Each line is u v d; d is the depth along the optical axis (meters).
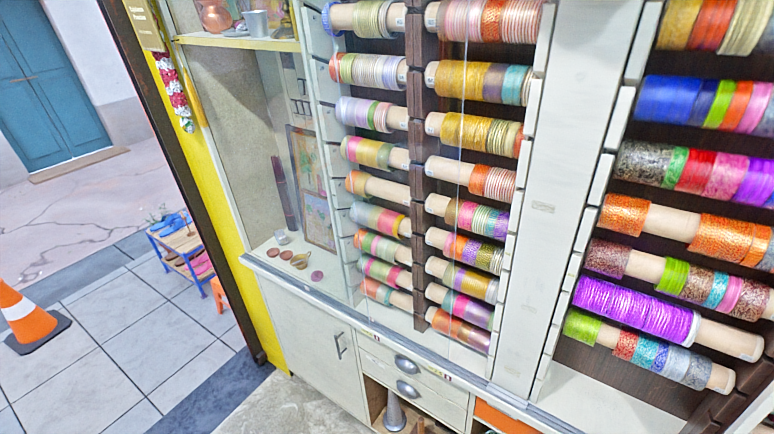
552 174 0.601
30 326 2.293
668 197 0.658
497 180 0.716
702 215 0.562
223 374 2.067
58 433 1.848
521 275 0.741
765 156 0.555
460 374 1.001
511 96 0.614
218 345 2.234
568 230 0.633
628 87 0.488
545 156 0.593
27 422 1.906
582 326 0.771
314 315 1.434
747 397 0.638
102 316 2.494
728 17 0.432
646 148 0.552
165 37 1.075
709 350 0.751
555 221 0.639
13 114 4.232
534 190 0.633
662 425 0.864
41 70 4.317
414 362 1.165
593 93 0.510
